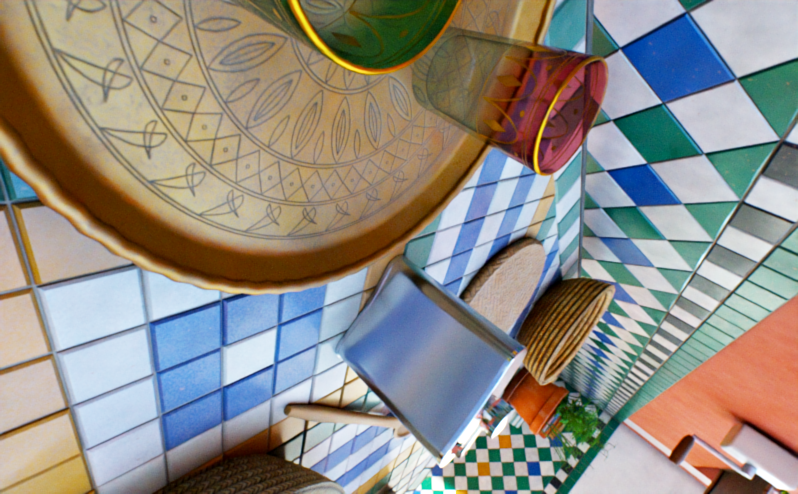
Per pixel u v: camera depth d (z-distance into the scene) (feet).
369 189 0.823
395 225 0.907
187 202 0.577
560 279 2.347
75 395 0.622
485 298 1.521
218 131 0.555
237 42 0.514
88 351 0.601
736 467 3.109
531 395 4.886
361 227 0.865
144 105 0.480
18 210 0.458
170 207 0.564
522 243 1.517
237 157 0.594
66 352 0.581
